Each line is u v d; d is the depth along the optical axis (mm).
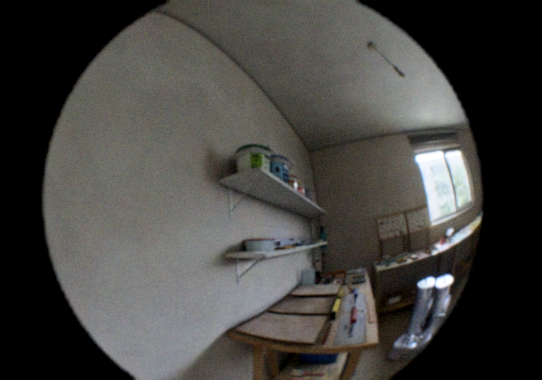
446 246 855
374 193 2000
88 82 132
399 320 982
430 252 1004
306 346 395
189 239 548
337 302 677
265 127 1291
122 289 279
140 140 416
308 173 2270
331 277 1335
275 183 779
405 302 1068
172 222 501
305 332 486
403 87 975
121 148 351
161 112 490
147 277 369
